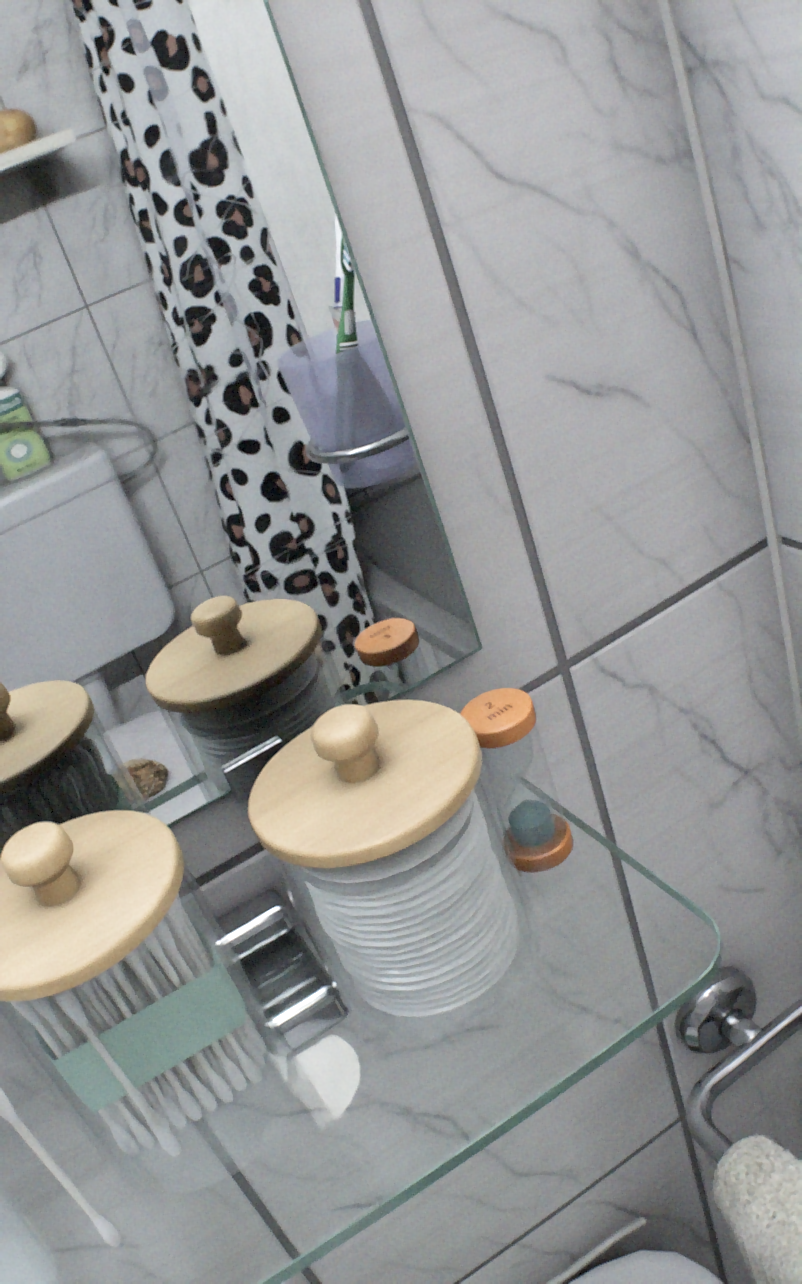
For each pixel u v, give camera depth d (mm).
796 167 340
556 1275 544
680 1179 570
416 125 324
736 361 411
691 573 432
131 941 254
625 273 375
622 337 383
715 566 437
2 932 267
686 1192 578
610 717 434
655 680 440
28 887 281
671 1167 561
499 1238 509
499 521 381
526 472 380
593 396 384
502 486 377
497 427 371
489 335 357
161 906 262
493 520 380
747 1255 438
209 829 363
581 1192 531
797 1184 415
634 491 406
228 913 374
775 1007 558
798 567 443
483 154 337
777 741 489
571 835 367
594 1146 520
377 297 335
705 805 478
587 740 434
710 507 426
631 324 383
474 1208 492
